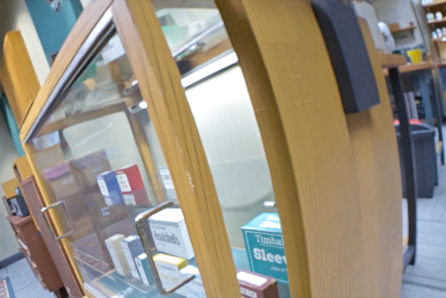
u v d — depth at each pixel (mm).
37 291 2318
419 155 1261
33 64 1748
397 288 517
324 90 286
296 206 283
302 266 306
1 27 2025
